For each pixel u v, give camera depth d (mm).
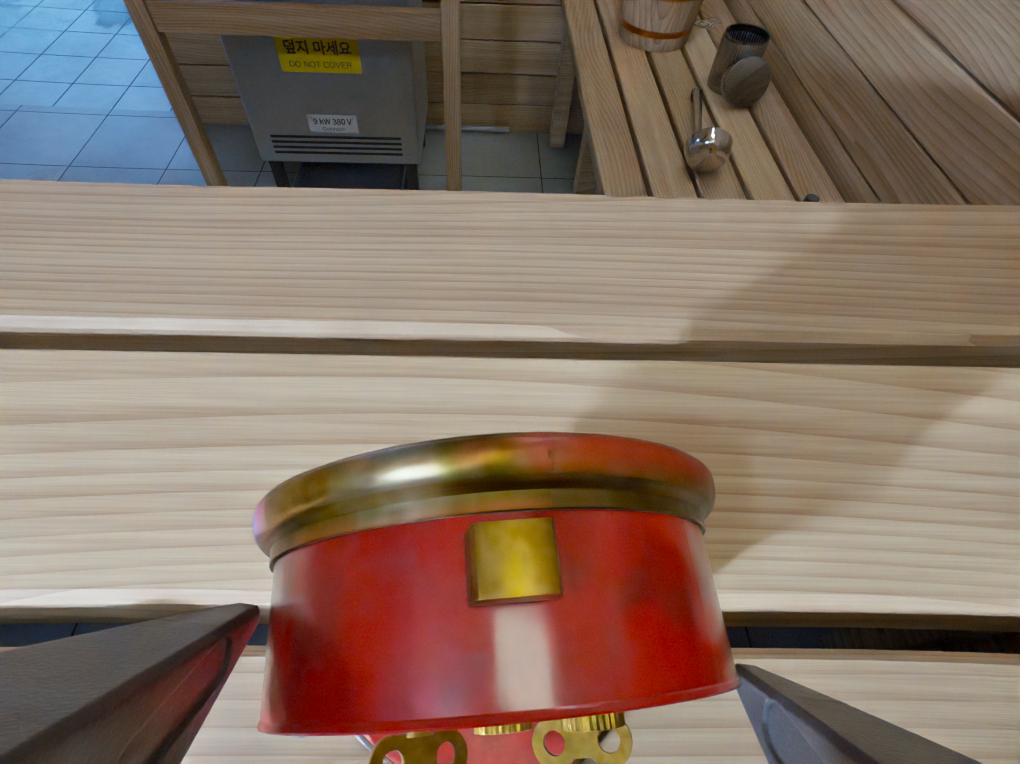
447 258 222
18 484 161
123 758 58
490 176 1751
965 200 767
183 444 170
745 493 166
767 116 1159
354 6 1155
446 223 234
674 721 131
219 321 200
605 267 221
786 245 233
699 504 88
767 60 1287
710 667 72
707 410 183
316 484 75
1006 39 716
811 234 238
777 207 248
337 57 1329
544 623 64
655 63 1282
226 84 1765
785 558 155
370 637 66
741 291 216
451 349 209
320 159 1555
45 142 1785
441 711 60
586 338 204
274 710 73
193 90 1781
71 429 172
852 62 1002
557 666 62
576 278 217
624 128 1113
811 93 1115
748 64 1116
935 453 176
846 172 1004
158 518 156
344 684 66
